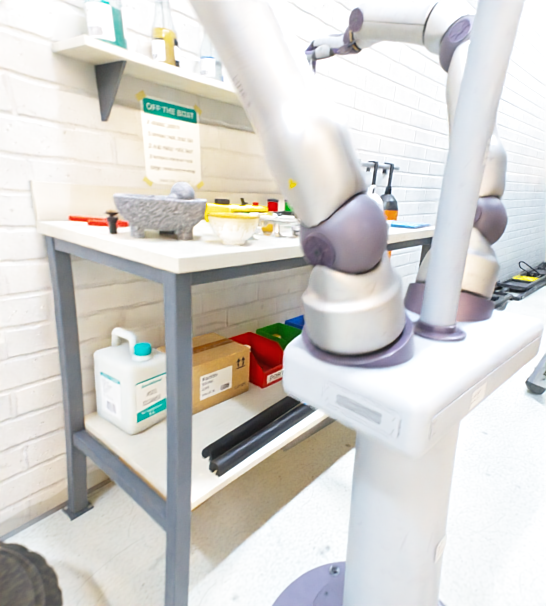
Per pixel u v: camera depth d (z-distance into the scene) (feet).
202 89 4.303
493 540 4.383
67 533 4.215
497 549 4.290
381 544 2.394
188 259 2.531
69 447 4.218
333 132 1.454
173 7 4.285
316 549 4.089
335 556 4.034
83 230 3.322
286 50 1.434
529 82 13.087
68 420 4.129
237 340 5.580
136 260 2.781
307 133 1.430
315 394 1.824
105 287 4.294
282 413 4.451
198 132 4.722
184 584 3.271
